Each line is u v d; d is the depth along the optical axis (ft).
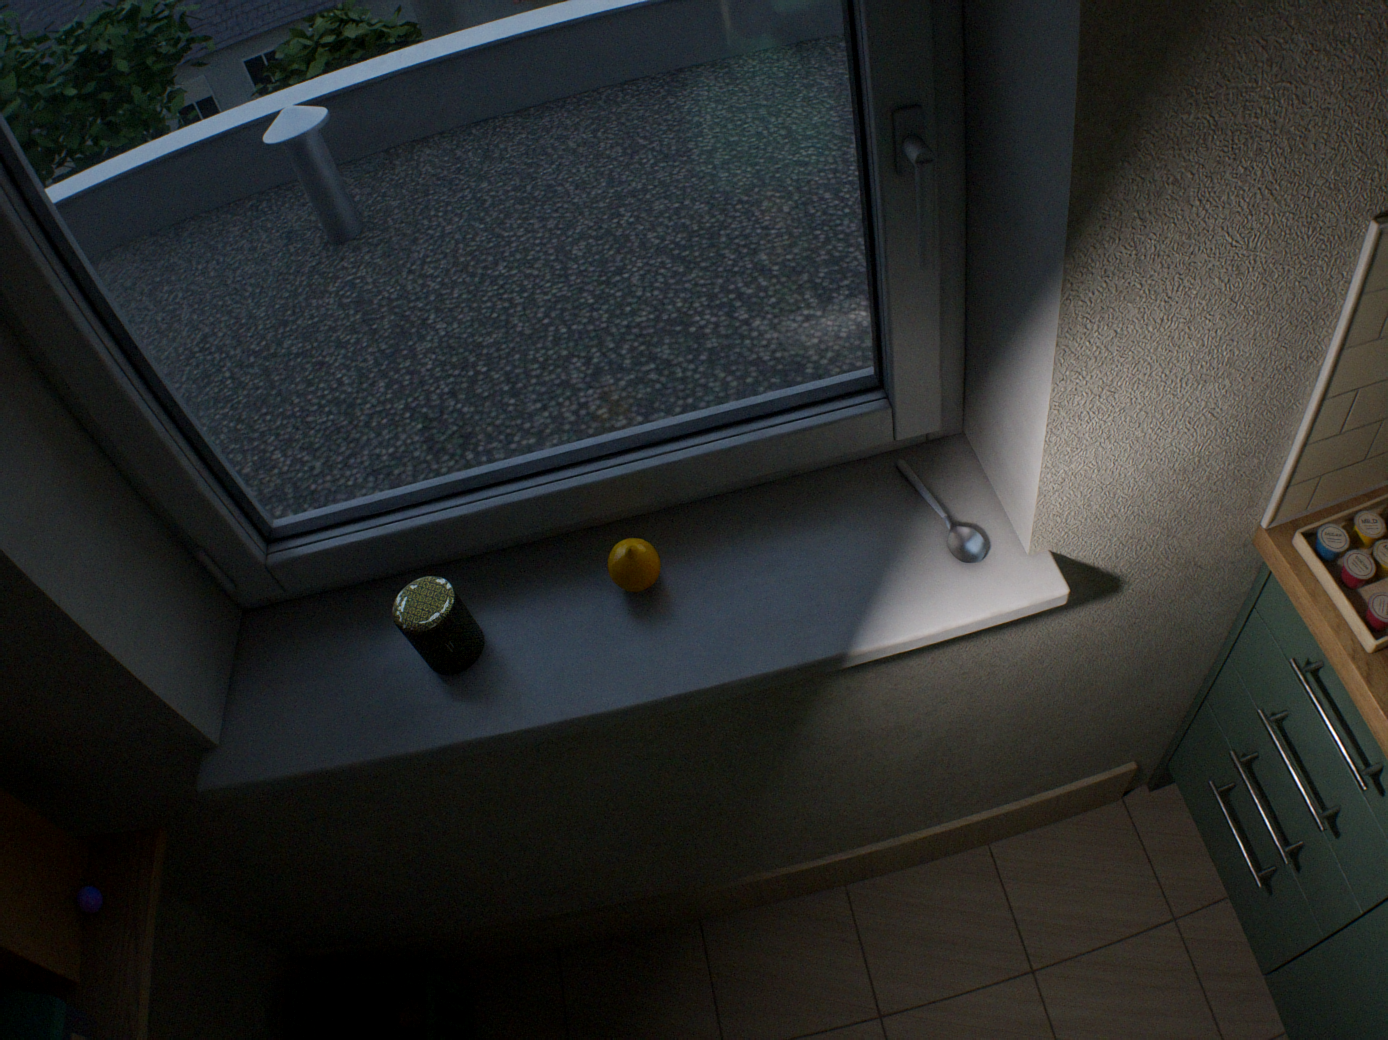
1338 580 3.135
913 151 2.499
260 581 3.388
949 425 3.621
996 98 2.394
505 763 3.552
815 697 3.614
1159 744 5.026
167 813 3.476
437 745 3.026
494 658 3.259
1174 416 2.810
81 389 2.584
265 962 4.805
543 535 3.615
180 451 2.915
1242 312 2.529
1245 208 2.244
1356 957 3.135
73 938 2.755
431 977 4.732
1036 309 2.550
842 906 5.366
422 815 3.789
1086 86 1.911
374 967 5.310
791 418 3.428
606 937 5.409
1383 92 2.030
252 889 4.201
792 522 3.494
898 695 3.752
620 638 3.241
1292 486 3.237
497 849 4.184
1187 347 2.589
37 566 2.373
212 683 3.223
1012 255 2.625
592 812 4.033
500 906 4.805
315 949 5.008
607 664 3.170
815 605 3.208
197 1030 3.889
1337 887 3.298
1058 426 2.723
